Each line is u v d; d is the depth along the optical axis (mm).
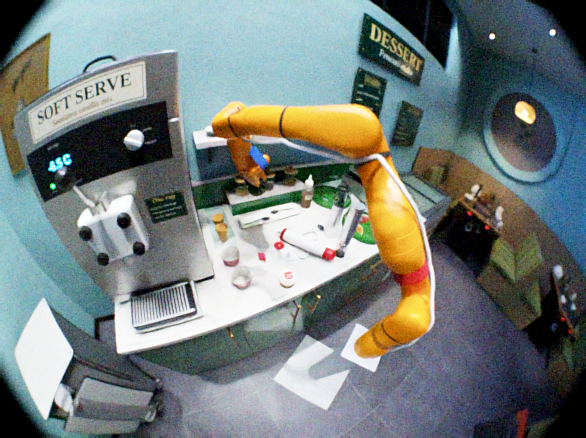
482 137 2001
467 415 510
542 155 1019
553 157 802
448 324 1321
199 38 460
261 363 1075
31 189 269
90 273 327
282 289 655
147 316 442
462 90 1672
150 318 441
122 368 531
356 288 1206
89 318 795
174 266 504
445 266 1963
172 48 432
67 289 612
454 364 973
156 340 417
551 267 989
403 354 1144
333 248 845
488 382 682
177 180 371
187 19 373
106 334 865
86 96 147
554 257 944
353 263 786
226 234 778
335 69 841
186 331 472
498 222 1668
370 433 648
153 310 465
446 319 1370
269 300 614
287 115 306
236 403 810
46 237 415
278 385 960
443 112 1712
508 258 1542
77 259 283
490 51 1046
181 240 469
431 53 1087
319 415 794
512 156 1579
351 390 942
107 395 265
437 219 1624
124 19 215
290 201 1090
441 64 1241
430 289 339
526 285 1017
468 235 1988
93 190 253
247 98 750
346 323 1386
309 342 1224
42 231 385
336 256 804
